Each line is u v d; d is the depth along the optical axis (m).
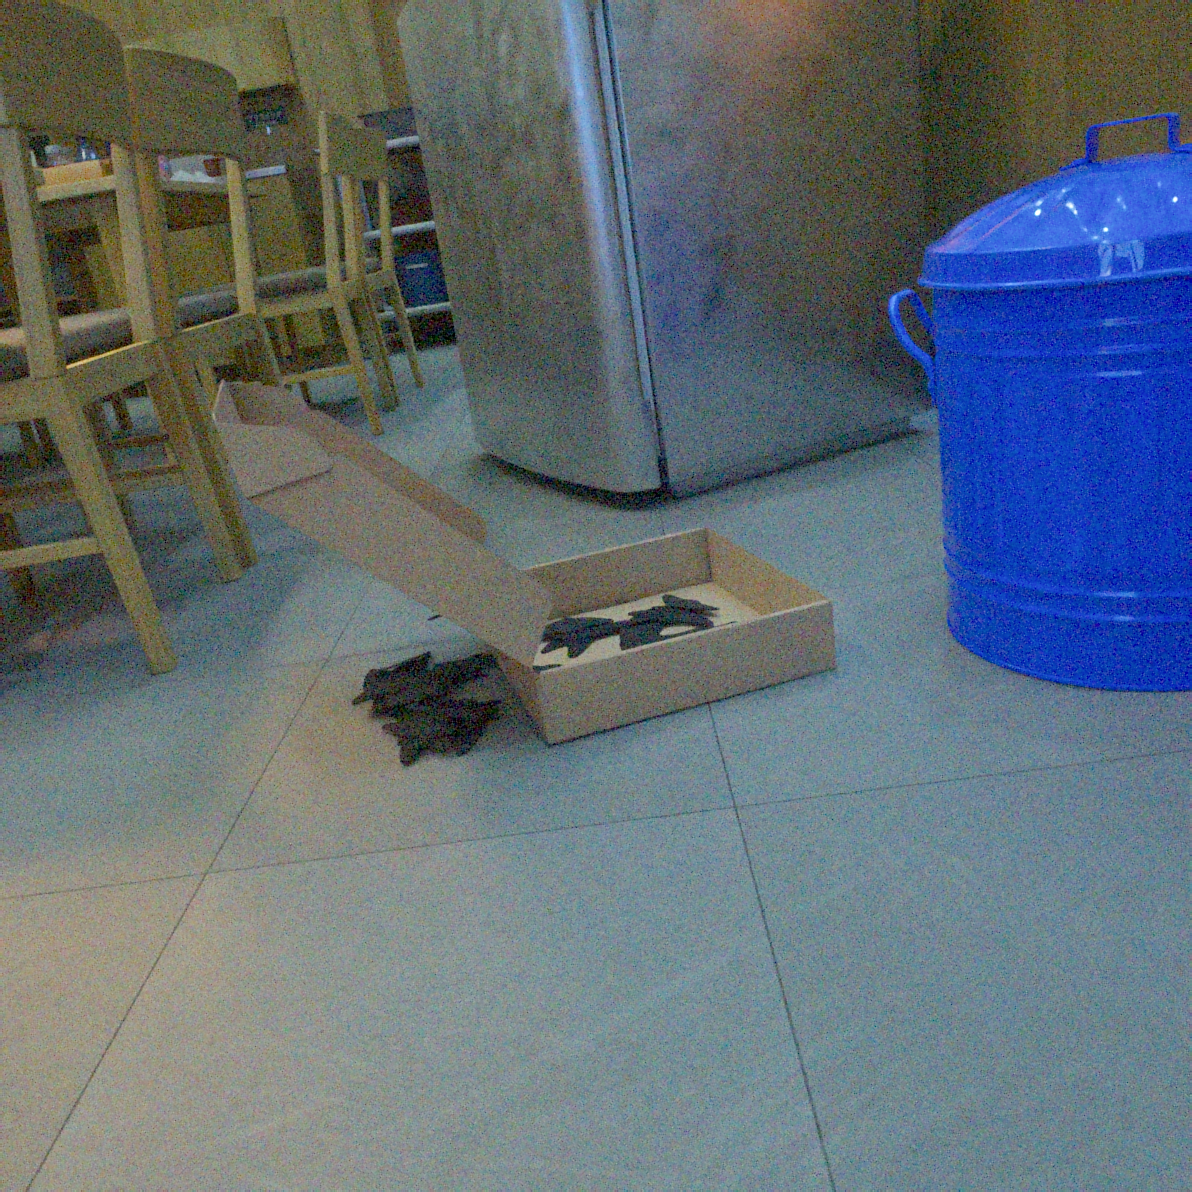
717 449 1.723
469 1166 0.569
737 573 1.262
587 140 1.517
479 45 1.644
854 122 1.683
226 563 1.696
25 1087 0.681
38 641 1.569
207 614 1.563
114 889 0.888
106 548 1.299
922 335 1.844
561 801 0.908
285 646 1.381
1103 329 0.835
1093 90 1.407
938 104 2.000
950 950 0.665
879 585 1.256
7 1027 0.741
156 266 1.615
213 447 1.708
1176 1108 0.534
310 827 0.933
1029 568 0.947
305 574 1.679
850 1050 0.602
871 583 1.266
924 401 1.881
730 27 1.555
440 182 1.984
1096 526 0.892
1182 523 0.865
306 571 1.694
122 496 2.155
